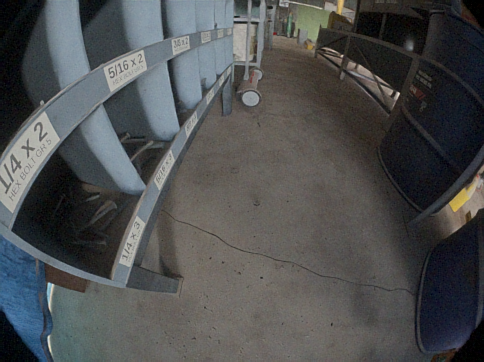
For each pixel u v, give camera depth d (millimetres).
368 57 983
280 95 1080
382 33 715
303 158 679
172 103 265
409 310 246
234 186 576
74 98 81
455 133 258
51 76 79
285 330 291
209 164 637
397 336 196
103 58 187
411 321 212
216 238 456
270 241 456
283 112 919
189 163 637
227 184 580
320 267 402
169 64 329
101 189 248
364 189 584
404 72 618
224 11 398
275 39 4412
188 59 320
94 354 134
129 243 178
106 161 185
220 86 543
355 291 342
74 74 86
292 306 335
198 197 541
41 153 59
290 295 355
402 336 186
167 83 235
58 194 227
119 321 253
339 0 1412
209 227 476
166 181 296
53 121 66
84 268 130
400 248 409
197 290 357
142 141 310
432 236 412
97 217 196
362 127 902
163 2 204
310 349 246
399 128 553
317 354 232
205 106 433
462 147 243
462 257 154
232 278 385
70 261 114
